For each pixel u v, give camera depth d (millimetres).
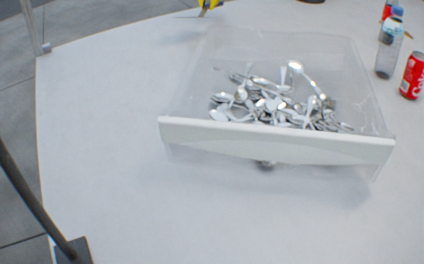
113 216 516
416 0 1389
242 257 456
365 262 427
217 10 1150
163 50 929
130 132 670
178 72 833
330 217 496
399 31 682
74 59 932
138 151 628
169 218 513
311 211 508
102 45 986
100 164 605
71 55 955
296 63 760
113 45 979
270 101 668
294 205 520
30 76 2314
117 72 852
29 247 1216
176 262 453
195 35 994
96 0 3578
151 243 478
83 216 516
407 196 509
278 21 1064
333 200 521
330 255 445
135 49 945
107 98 765
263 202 529
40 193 1448
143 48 947
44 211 365
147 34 1020
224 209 522
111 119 704
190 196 545
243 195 542
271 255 455
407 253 425
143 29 1054
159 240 482
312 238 471
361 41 959
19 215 1344
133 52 932
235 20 1073
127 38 1009
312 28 1023
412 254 421
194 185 562
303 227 487
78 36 2790
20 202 1402
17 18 3538
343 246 453
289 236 477
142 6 3234
